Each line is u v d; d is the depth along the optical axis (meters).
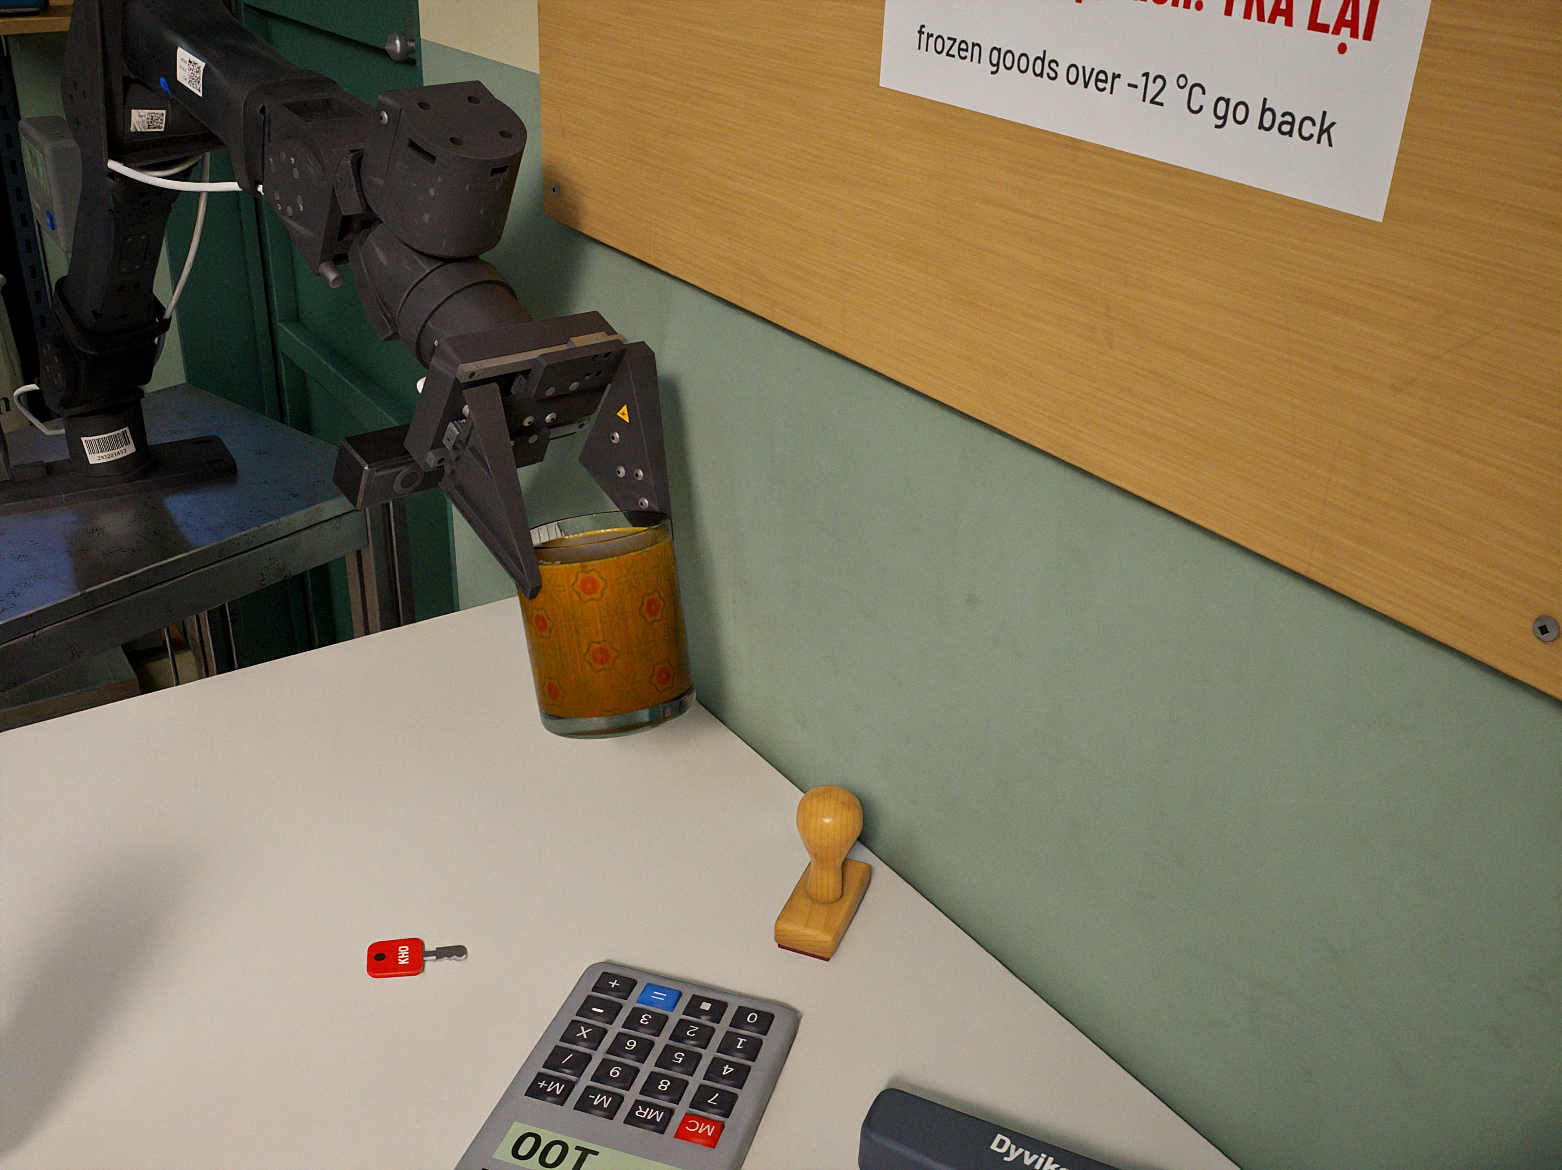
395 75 1.431
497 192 0.691
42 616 0.989
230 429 1.284
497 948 0.681
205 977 0.656
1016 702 0.633
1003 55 0.530
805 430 0.720
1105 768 0.596
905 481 0.662
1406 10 0.397
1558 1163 0.457
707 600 0.846
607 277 0.854
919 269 0.600
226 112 0.794
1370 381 0.436
